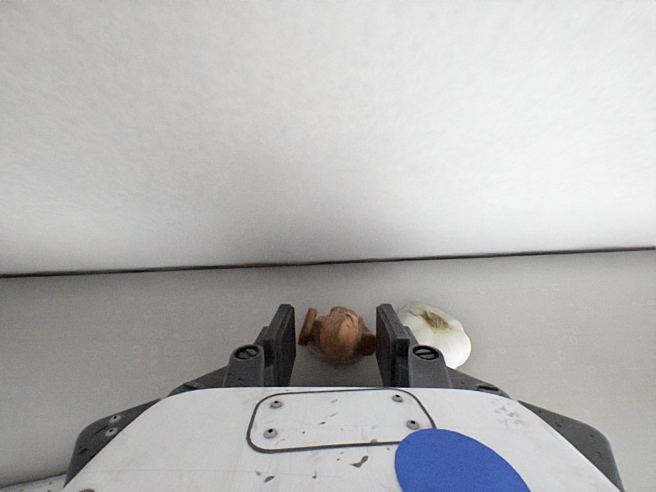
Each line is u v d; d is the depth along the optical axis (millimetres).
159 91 80
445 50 73
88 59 70
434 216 160
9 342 194
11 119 86
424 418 56
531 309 201
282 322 120
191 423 56
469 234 186
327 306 203
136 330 197
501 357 189
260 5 62
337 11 63
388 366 110
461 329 173
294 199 136
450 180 127
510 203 150
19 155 100
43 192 122
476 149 109
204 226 159
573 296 205
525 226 178
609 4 64
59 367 187
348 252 208
